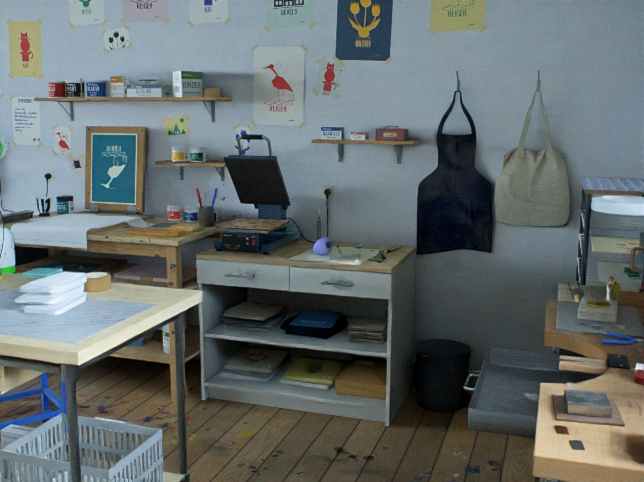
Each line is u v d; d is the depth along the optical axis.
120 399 3.763
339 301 4.021
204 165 4.011
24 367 1.941
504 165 3.627
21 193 4.624
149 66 4.182
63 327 2.031
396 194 3.848
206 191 3.877
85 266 4.301
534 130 3.573
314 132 3.934
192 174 4.212
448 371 3.564
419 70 3.701
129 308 2.231
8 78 4.507
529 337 3.753
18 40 4.435
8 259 2.998
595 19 3.401
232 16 3.970
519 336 3.769
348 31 3.781
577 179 3.548
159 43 4.137
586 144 3.507
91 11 4.240
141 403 3.713
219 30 4.008
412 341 3.911
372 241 3.935
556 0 3.441
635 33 3.357
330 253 3.635
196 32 4.054
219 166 3.983
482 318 3.815
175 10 4.072
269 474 2.992
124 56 4.223
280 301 4.135
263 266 3.499
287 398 3.648
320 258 3.510
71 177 4.482
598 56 3.424
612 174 3.493
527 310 3.733
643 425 1.317
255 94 4.004
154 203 4.325
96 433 2.466
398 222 3.871
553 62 3.492
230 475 2.982
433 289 3.872
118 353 3.820
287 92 3.943
